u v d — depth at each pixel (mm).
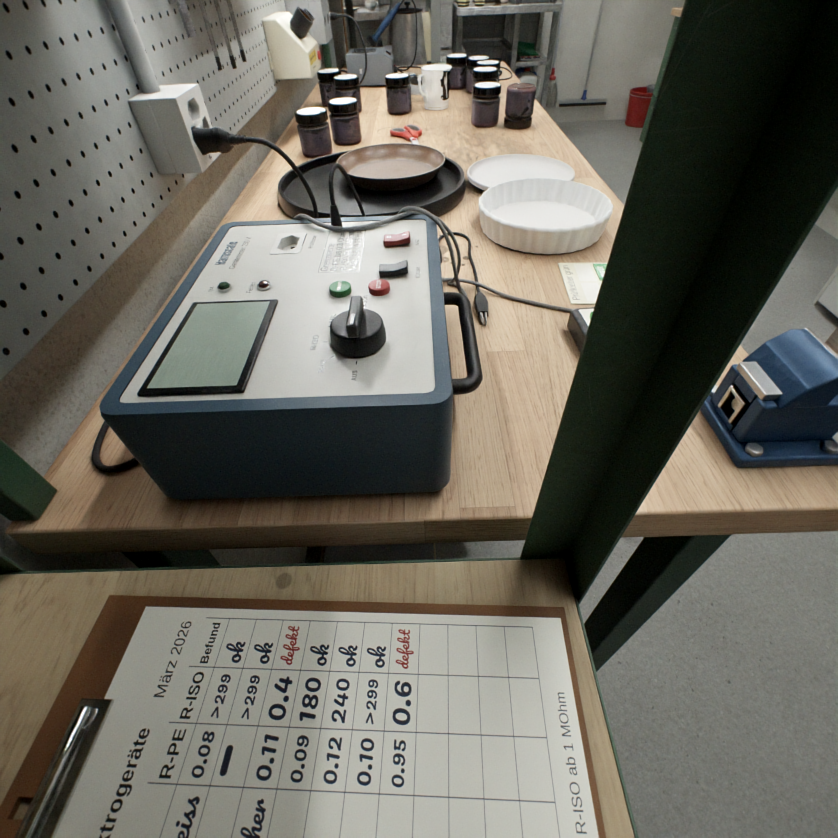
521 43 3758
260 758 244
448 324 528
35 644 293
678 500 353
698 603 1168
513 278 596
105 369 500
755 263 133
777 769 931
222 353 323
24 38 353
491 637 283
